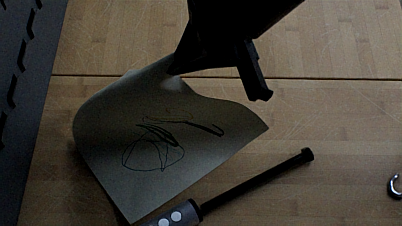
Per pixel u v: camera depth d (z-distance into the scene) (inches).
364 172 23.45
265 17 15.64
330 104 25.55
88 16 28.82
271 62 27.03
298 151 24.05
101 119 22.86
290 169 23.52
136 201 22.50
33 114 23.79
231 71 26.68
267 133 24.59
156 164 23.58
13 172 21.42
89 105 23.02
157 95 19.53
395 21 28.73
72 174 23.32
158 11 29.07
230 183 23.11
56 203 22.52
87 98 25.68
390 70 26.78
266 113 25.23
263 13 15.51
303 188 22.99
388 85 26.23
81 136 24.08
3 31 20.17
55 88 26.01
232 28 15.66
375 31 28.30
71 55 27.23
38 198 22.65
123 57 27.17
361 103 25.60
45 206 22.44
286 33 28.18
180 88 19.41
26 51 22.17
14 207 21.59
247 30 16.02
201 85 26.17
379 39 27.97
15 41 21.44
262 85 15.30
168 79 19.18
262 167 23.57
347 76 26.54
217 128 23.60
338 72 26.68
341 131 24.67
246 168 23.53
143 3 29.41
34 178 23.20
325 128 24.76
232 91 25.97
